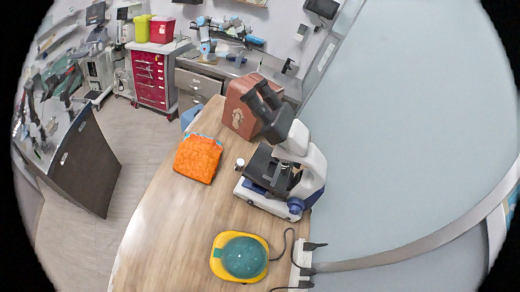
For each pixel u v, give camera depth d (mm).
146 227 324
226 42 1501
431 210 160
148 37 1151
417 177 222
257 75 637
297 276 354
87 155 641
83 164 591
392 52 372
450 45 129
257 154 467
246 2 1075
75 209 635
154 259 278
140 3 885
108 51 1186
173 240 339
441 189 153
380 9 442
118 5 717
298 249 416
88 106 581
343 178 489
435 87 202
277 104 347
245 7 1209
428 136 216
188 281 279
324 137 745
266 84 332
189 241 356
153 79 1380
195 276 296
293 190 448
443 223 122
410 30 272
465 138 117
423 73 240
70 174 434
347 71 700
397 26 336
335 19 1133
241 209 479
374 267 219
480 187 64
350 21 795
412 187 226
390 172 305
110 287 139
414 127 262
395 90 349
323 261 386
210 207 446
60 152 334
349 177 460
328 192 543
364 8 608
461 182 111
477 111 86
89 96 1238
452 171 138
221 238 358
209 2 1172
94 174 731
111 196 978
